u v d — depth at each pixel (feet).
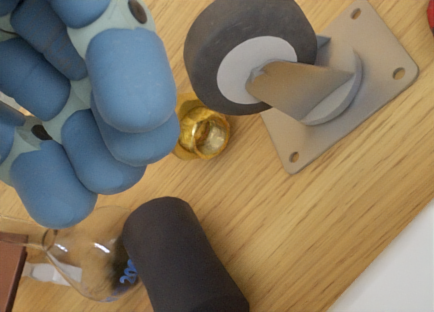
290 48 0.927
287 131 1.128
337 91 1.017
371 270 0.304
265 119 1.188
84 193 0.356
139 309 1.108
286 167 1.097
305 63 0.969
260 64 0.937
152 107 0.264
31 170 0.353
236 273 1.114
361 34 1.072
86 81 0.324
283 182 1.103
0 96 1.450
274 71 0.940
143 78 0.260
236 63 0.920
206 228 1.224
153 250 1.062
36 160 0.356
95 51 0.269
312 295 0.967
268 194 1.122
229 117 1.295
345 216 0.971
